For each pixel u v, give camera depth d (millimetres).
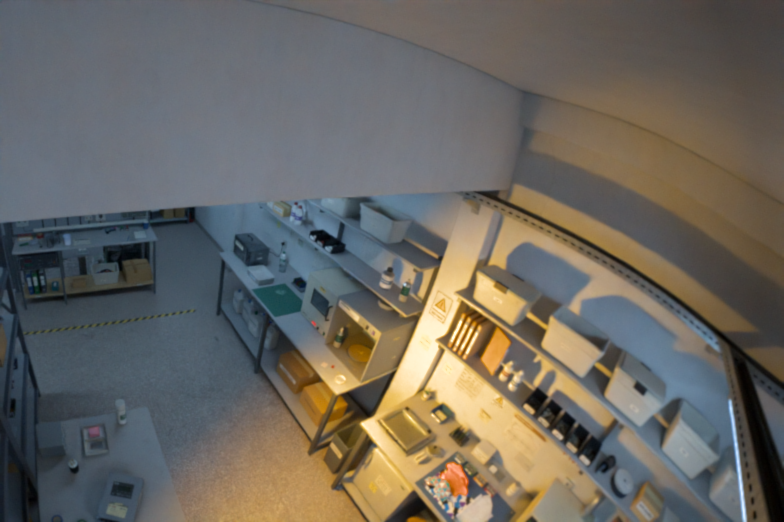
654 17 155
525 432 1504
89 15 757
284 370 3434
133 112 894
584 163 1248
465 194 1790
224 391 3487
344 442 2719
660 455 473
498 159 1577
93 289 4704
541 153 1506
